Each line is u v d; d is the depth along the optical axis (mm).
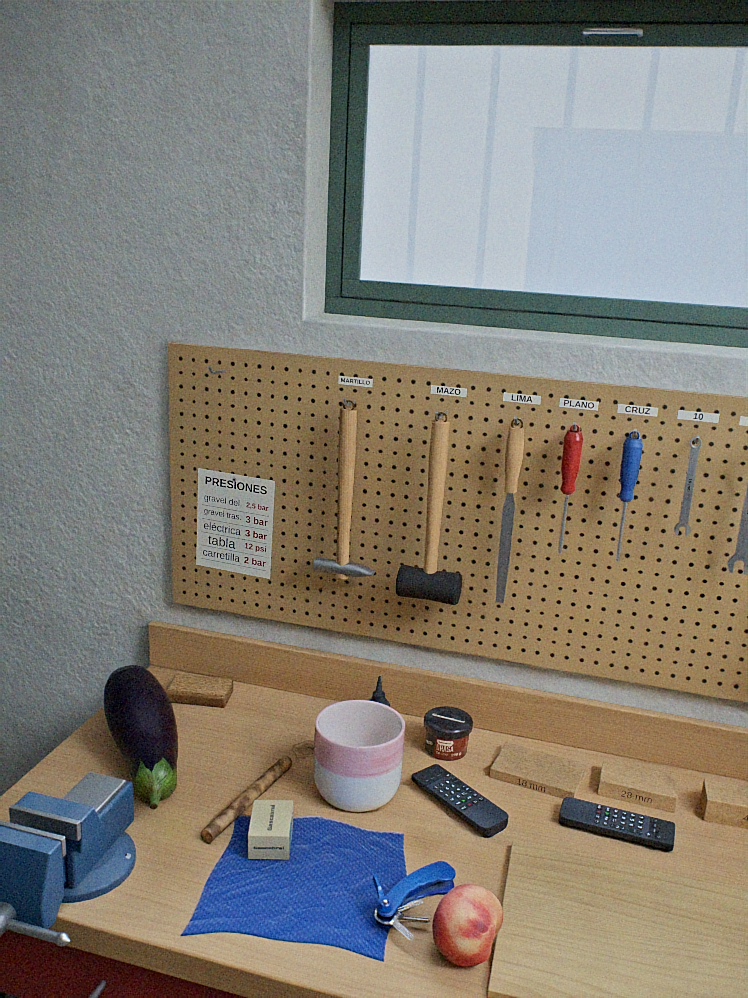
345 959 1126
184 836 1328
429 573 1535
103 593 1823
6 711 1984
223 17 1444
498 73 1456
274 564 1677
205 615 1770
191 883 1238
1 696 1975
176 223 1562
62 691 1924
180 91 1497
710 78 1376
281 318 1558
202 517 1691
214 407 1622
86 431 1729
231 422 1621
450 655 1647
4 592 1893
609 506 1475
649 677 1537
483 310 1558
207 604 1742
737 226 1422
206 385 1614
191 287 1588
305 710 1678
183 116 1507
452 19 1445
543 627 1565
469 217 1530
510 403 1473
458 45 1456
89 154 1571
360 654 1699
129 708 1465
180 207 1552
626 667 1543
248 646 1734
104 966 1188
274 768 1464
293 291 1538
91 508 1774
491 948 1155
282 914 1191
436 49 1471
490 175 1502
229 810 1355
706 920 1204
